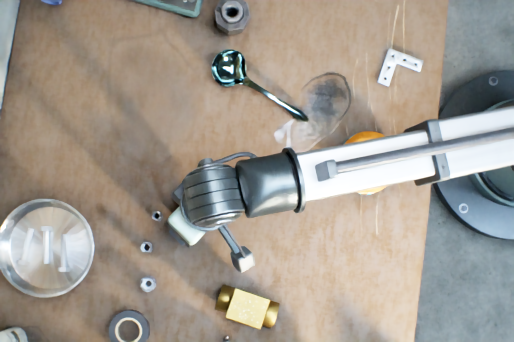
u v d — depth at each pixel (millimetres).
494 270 2056
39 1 1174
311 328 1149
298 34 1188
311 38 1188
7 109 1157
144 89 1169
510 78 2057
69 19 1173
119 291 1140
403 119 1184
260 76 1179
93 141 1158
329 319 1151
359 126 1179
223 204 866
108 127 1161
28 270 1125
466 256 2056
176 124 1167
